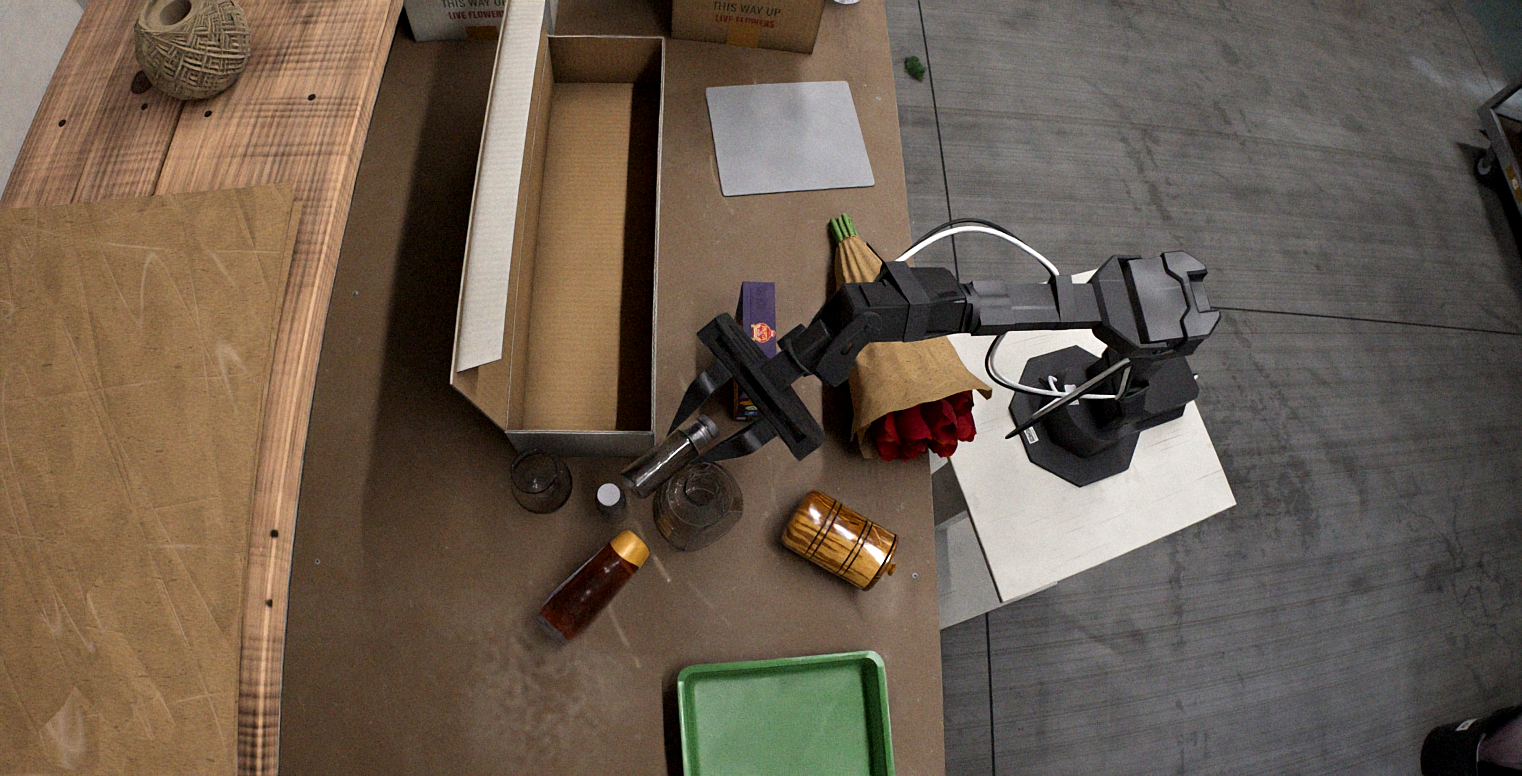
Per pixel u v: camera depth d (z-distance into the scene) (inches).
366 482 37.41
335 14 19.10
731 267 43.39
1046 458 45.13
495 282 30.56
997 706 71.25
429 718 34.19
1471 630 78.88
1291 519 80.90
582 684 35.61
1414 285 94.92
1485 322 95.02
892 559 39.17
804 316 42.92
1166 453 46.51
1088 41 100.60
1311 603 77.87
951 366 36.97
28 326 14.98
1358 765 72.16
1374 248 95.90
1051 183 91.45
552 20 46.16
